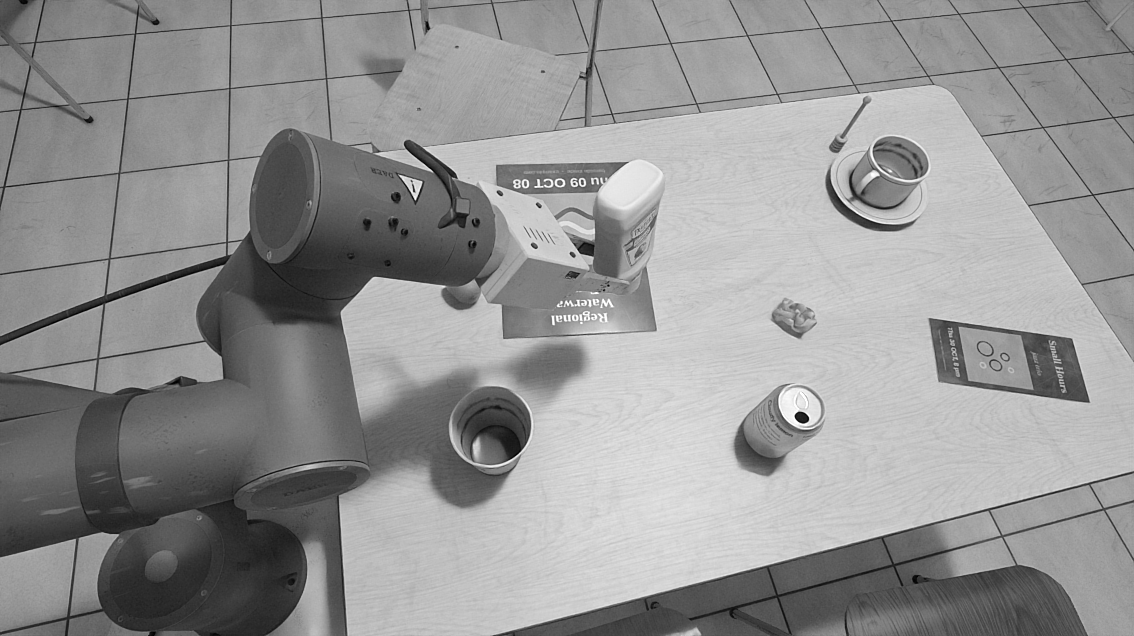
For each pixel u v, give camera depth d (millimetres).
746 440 755
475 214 421
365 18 2129
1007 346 856
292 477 355
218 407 359
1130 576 1457
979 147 1029
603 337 820
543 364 796
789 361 823
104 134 1825
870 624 954
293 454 353
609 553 697
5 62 1923
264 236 362
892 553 1441
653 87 2078
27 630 1250
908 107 1060
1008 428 802
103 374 1499
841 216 941
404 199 374
